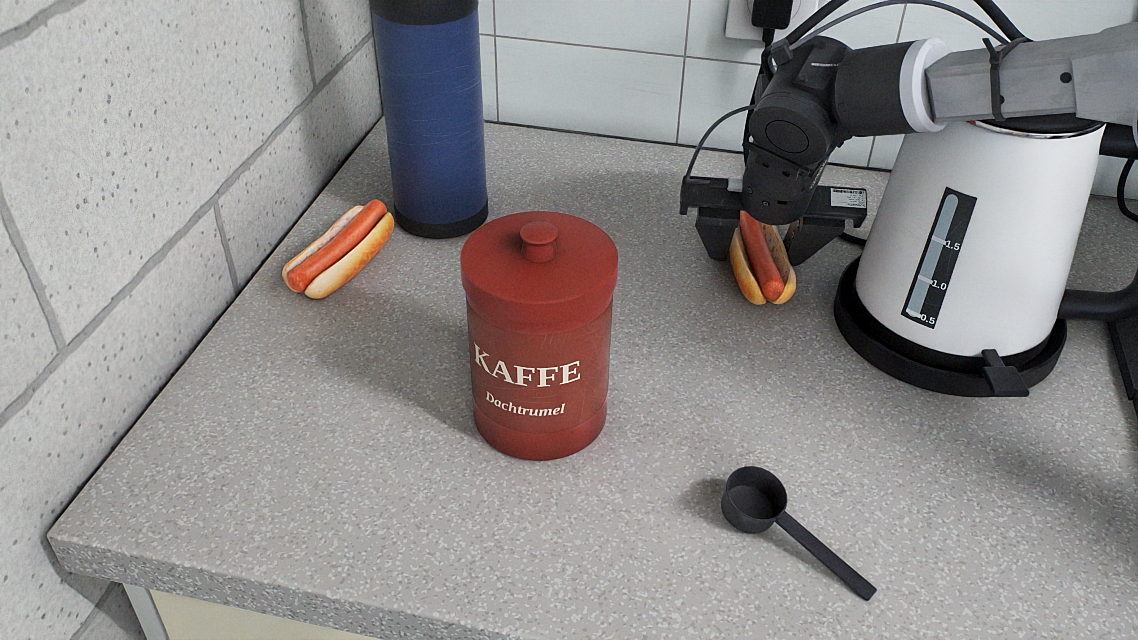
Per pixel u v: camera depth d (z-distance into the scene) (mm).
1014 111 583
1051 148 668
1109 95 538
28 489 655
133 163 710
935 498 694
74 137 646
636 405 762
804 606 625
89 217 672
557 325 636
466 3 806
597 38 1021
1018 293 729
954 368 770
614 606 623
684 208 822
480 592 630
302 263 836
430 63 819
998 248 709
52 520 684
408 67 823
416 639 636
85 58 645
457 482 700
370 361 798
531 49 1045
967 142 685
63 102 631
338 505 683
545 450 708
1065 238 717
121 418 743
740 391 776
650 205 980
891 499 693
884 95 627
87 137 658
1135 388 765
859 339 802
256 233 899
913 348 776
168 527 667
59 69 623
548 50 1041
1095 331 837
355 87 1061
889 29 948
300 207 977
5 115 586
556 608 621
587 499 690
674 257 913
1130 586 640
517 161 1043
